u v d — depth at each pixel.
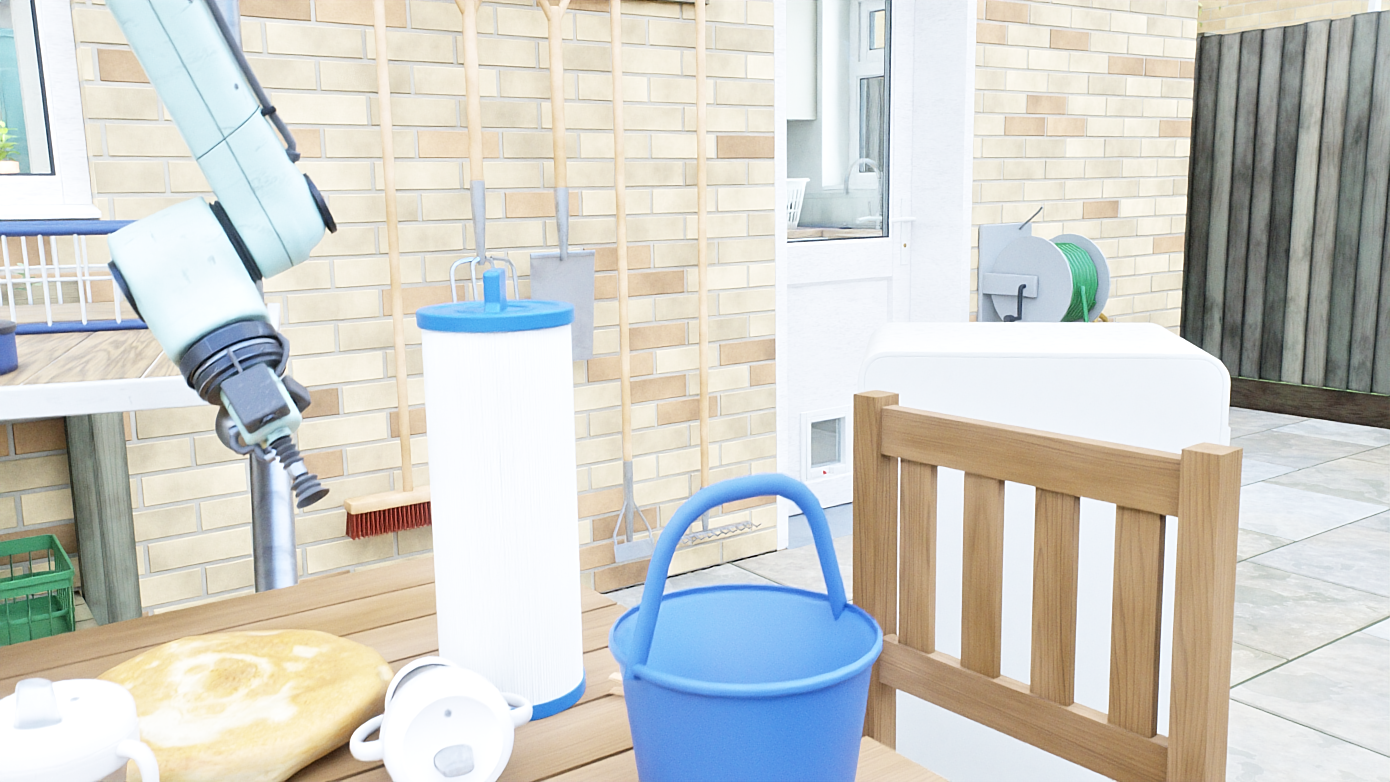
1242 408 5.756
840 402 4.050
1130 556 1.115
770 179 3.426
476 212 2.808
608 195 3.110
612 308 3.161
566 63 2.991
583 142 3.048
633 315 3.203
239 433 0.799
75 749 0.623
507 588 0.844
